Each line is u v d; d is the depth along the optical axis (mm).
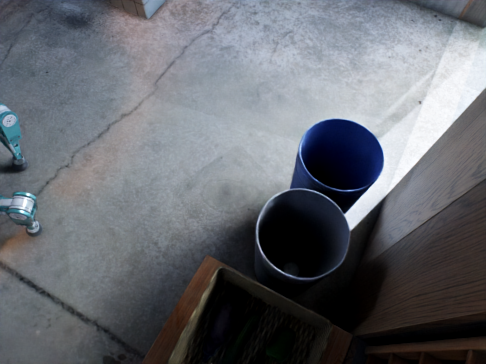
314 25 1584
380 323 670
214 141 1313
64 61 1471
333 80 1448
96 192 1217
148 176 1246
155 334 1027
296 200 885
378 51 1522
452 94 1426
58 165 1260
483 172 546
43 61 1469
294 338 757
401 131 1345
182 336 695
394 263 765
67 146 1294
